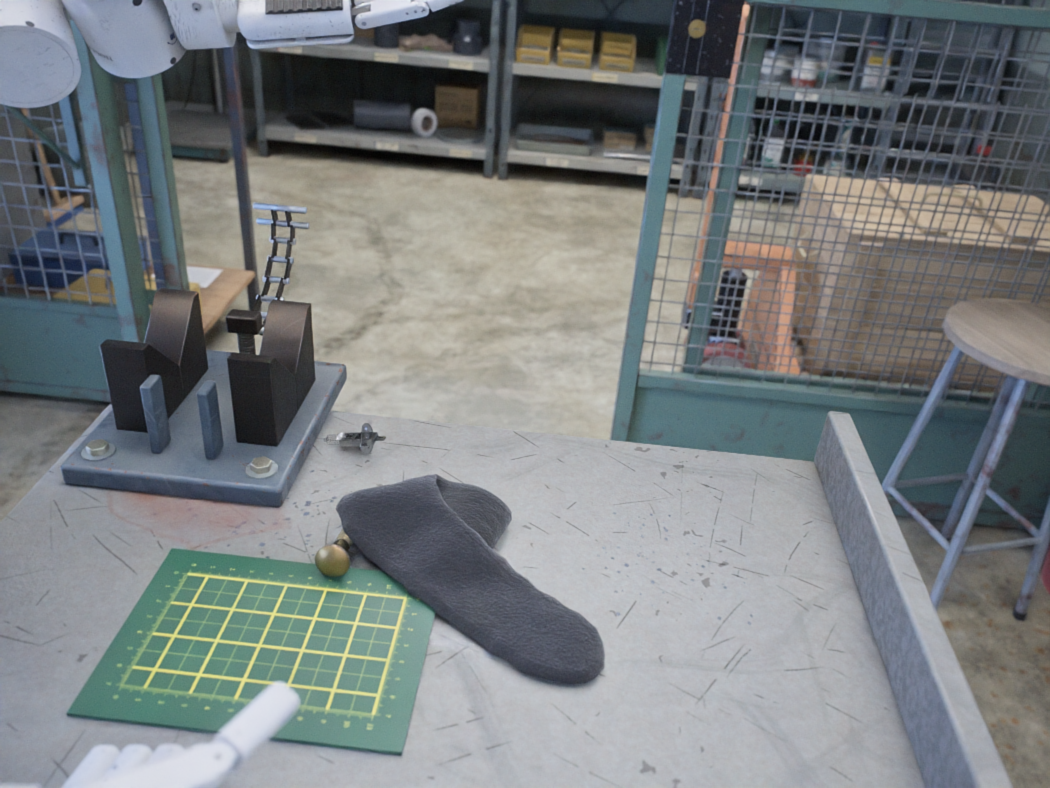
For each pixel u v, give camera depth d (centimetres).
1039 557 177.1
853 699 51.8
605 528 63.4
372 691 49.3
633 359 193.0
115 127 179.1
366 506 59.5
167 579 55.5
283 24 65.3
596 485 67.8
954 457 201.4
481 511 60.8
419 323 280.5
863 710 51.1
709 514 65.7
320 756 45.9
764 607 57.7
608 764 46.8
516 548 60.9
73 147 184.1
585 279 319.8
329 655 51.3
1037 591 192.9
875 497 60.6
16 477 200.7
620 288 315.3
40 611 52.9
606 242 352.7
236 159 249.6
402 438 71.2
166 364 66.5
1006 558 201.8
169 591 54.6
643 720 49.4
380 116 411.7
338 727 47.1
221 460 64.0
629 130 425.2
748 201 410.7
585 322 289.8
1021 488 204.2
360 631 53.0
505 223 362.7
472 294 301.9
